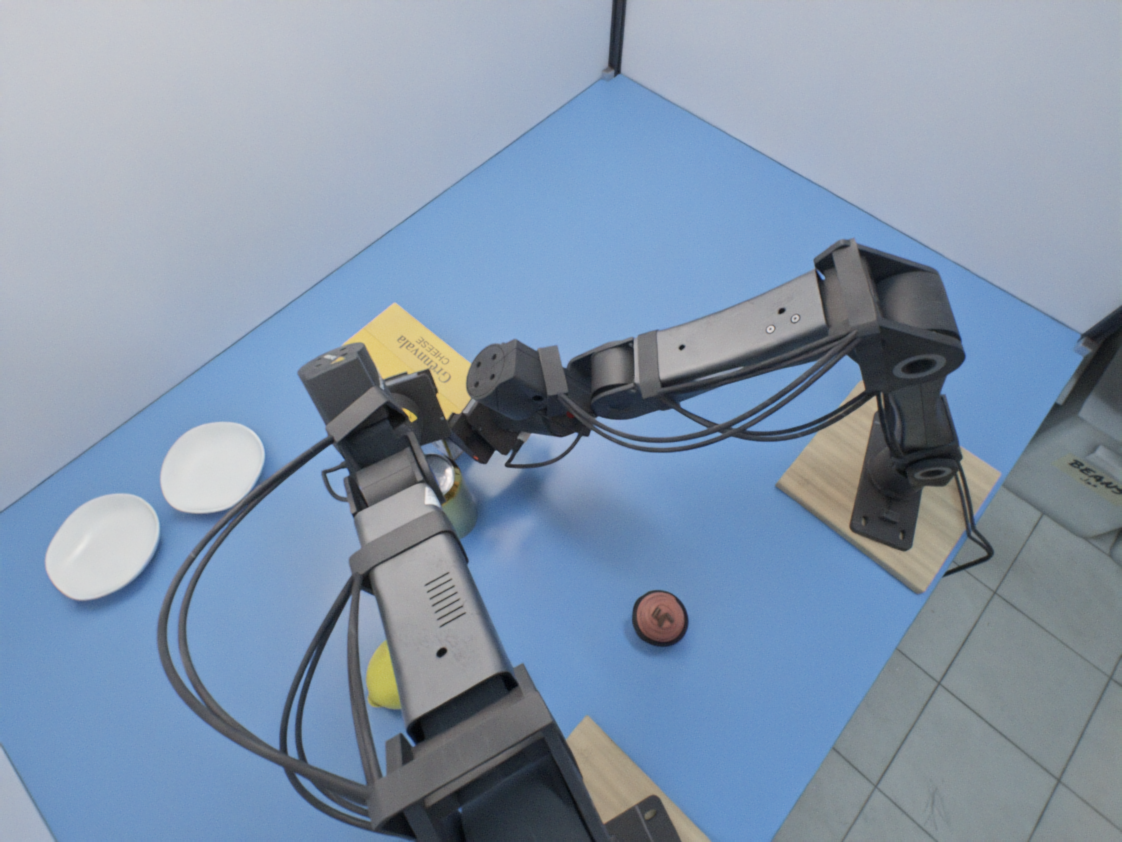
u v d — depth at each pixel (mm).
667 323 934
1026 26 722
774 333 482
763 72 993
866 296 433
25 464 792
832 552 774
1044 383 882
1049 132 776
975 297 951
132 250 723
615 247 1003
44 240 647
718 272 978
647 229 1020
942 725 1441
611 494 811
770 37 946
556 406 586
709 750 676
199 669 719
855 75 895
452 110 962
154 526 778
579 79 1150
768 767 669
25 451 780
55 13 542
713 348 516
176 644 731
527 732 279
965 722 1443
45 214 633
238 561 776
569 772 296
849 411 520
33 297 674
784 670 713
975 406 866
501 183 1071
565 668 716
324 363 496
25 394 735
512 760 307
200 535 791
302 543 785
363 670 717
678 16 1032
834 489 795
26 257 645
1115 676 1485
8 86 549
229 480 815
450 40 876
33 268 656
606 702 699
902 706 1460
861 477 795
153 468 834
